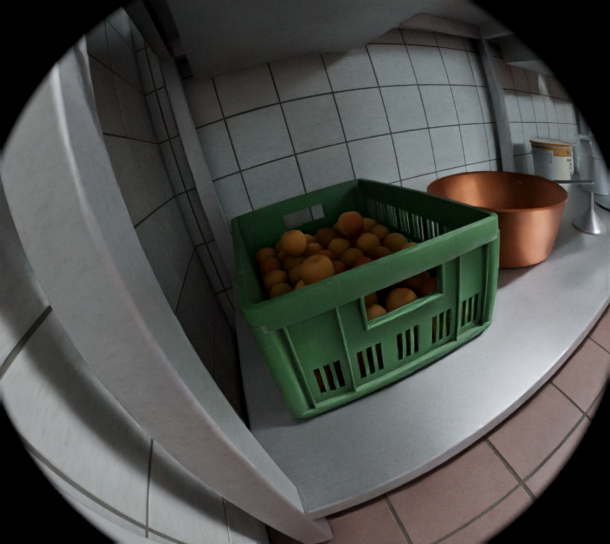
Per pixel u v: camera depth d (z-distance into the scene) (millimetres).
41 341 123
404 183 826
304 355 274
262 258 572
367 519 315
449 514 273
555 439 283
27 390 94
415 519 288
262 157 703
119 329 94
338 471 243
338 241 515
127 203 348
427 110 746
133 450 172
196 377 131
